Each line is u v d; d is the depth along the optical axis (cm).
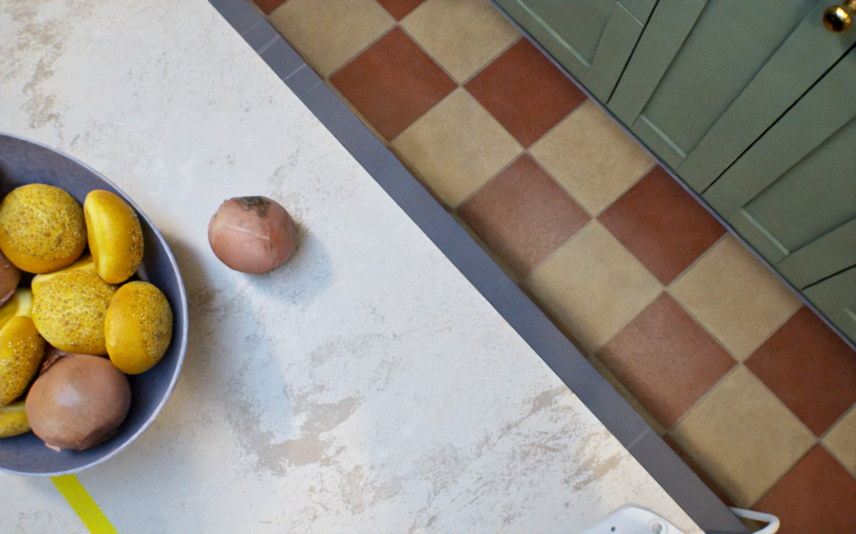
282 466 67.7
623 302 154.2
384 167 74.3
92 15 77.9
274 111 75.4
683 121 131.8
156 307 61.2
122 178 73.9
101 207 58.9
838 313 134.4
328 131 74.9
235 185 73.7
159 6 78.1
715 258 156.3
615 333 153.0
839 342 152.2
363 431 68.3
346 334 70.3
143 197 73.4
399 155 161.9
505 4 150.7
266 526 66.5
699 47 114.6
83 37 77.3
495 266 72.0
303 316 70.7
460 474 67.4
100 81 76.2
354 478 67.4
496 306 71.1
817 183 115.2
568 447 67.9
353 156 74.6
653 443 68.3
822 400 149.6
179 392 69.2
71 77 76.3
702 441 148.0
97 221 58.7
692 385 150.4
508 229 157.8
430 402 68.9
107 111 75.5
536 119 163.4
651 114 138.3
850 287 125.9
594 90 146.8
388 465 67.6
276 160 74.2
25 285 70.7
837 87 97.4
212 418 68.6
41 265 64.4
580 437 68.1
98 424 57.5
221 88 76.0
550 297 154.5
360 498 67.0
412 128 163.0
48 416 56.2
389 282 71.4
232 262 66.1
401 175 74.1
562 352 70.1
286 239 66.7
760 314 153.6
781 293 154.5
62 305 59.2
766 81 107.0
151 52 76.9
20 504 67.0
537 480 67.3
